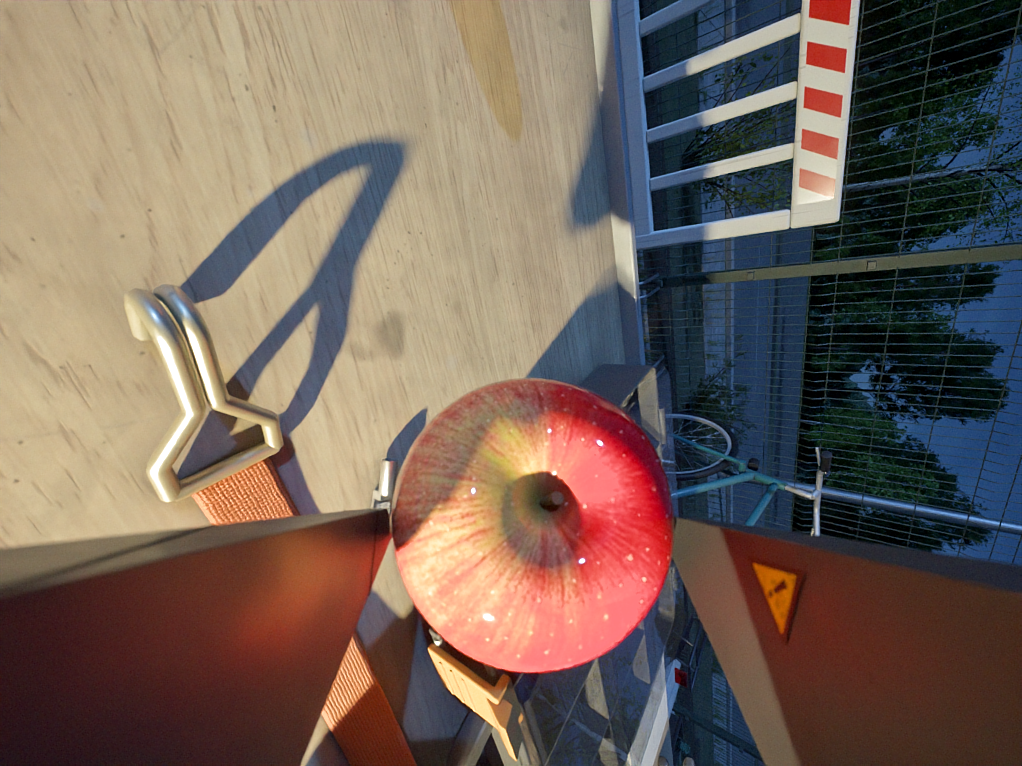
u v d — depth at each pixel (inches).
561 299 12.43
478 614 3.39
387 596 7.89
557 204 11.88
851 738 2.05
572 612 3.40
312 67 6.10
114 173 4.49
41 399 4.17
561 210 12.08
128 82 4.53
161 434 4.97
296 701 2.60
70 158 4.22
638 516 3.72
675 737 126.02
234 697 2.01
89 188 4.35
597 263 14.24
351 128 6.66
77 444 4.40
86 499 4.49
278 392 6.02
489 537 3.51
